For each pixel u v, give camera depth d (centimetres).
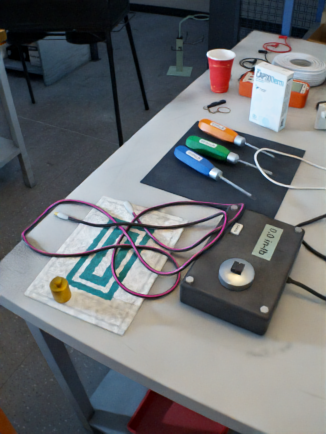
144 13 468.7
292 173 84.3
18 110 294.7
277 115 94.0
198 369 53.9
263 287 57.6
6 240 196.5
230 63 105.5
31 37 220.5
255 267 60.3
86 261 68.0
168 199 79.5
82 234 72.7
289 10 146.7
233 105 106.8
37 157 247.8
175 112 104.4
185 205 78.2
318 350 55.1
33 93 314.7
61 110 291.1
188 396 51.2
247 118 101.7
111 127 270.5
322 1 211.5
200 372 53.6
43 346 81.1
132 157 90.1
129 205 76.3
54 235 73.2
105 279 65.2
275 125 96.0
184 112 104.3
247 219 67.8
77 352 152.1
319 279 64.3
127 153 91.3
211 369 53.8
